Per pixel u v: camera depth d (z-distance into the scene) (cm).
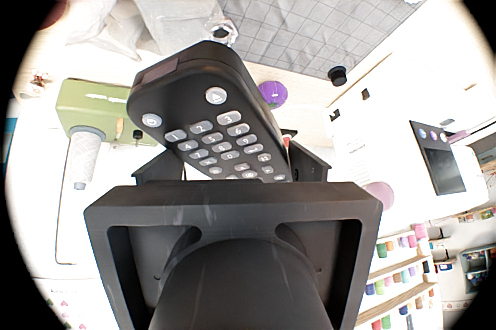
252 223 7.1
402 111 36.9
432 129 38.4
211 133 12.4
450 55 40.3
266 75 41.7
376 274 66.1
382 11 30.5
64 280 37.5
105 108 35.0
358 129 45.0
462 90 50.4
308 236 9.0
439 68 44.3
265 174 17.6
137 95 9.5
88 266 41.6
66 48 28.8
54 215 42.1
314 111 56.2
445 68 44.3
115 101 36.2
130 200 7.0
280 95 41.8
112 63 33.5
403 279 69.6
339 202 7.2
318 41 35.3
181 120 11.2
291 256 7.2
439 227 265.5
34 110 39.4
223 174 16.9
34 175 42.7
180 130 11.8
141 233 8.3
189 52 9.3
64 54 29.7
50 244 39.8
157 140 12.5
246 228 7.2
